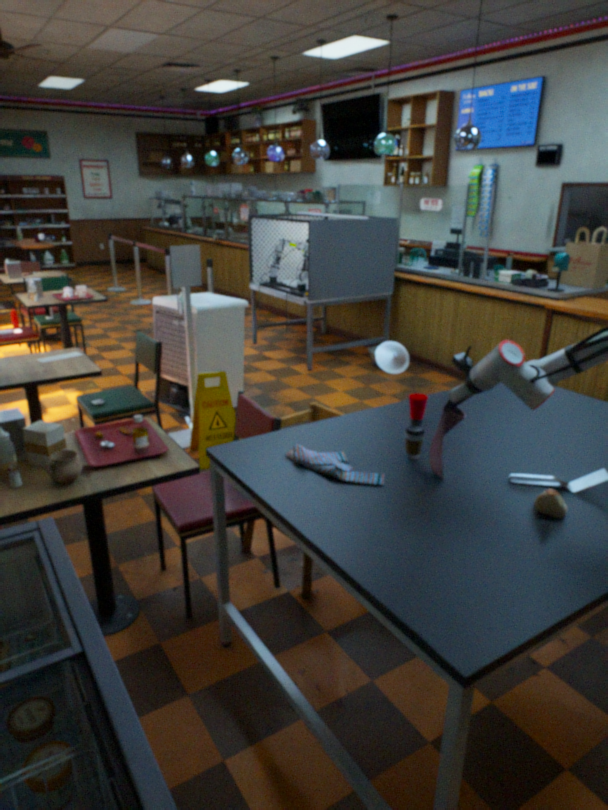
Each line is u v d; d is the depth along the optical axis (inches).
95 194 508.59
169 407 191.11
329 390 207.94
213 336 174.40
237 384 186.81
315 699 82.64
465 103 293.58
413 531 61.28
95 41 276.82
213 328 173.65
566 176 258.82
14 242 339.25
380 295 236.47
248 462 76.37
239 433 106.03
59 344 265.82
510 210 286.50
